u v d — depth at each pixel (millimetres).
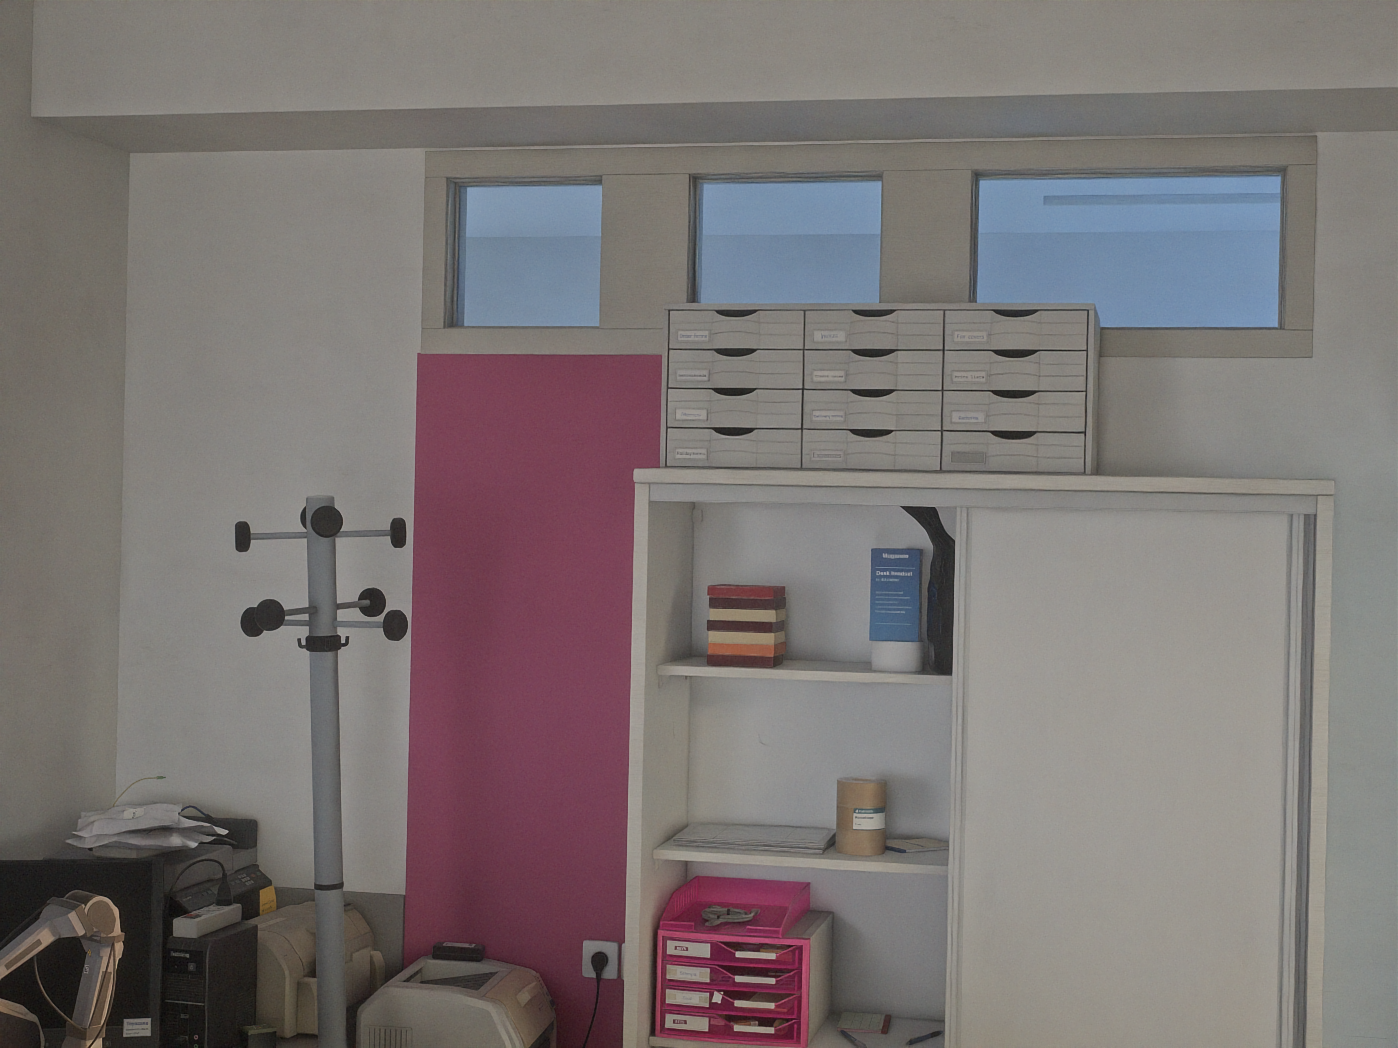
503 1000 4420
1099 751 4083
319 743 4132
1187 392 4459
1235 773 4028
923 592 4556
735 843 4378
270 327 4907
